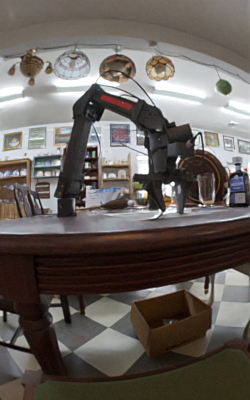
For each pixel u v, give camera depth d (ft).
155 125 1.252
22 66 4.051
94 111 1.678
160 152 1.256
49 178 13.467
